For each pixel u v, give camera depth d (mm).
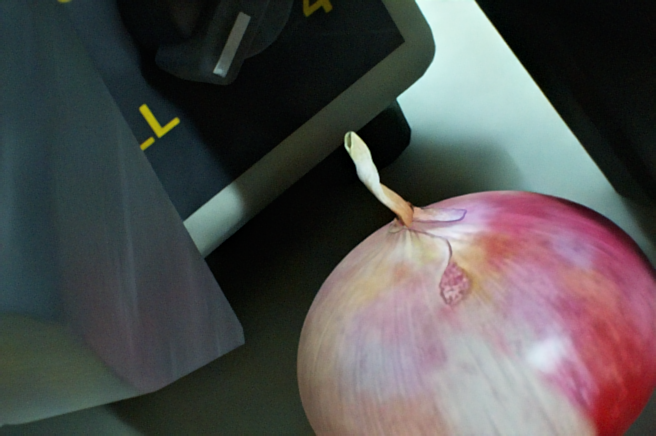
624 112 247
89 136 82
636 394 205
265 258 314
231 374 284
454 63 347
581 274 202
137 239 92
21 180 69
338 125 303
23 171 69
